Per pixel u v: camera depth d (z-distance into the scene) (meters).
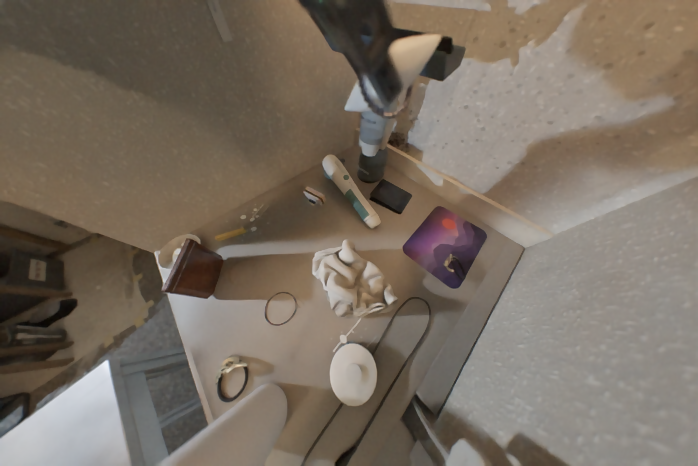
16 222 1.140
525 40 0.245
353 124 0.568
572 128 0.260
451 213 0.453
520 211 0.376
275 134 0.409
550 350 0.195
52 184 0.238
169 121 0.275
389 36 0.095
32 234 1.220
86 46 0.193
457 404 0.238
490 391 0.215
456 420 0.221
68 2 0.173
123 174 0.278
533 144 0.300
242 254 0.384
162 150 0.292
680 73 0.186
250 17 0.263
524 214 0.374
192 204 0.382
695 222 0.177
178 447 0.795
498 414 0.188
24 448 0.238
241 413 0.174
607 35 0.202
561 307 0.223
